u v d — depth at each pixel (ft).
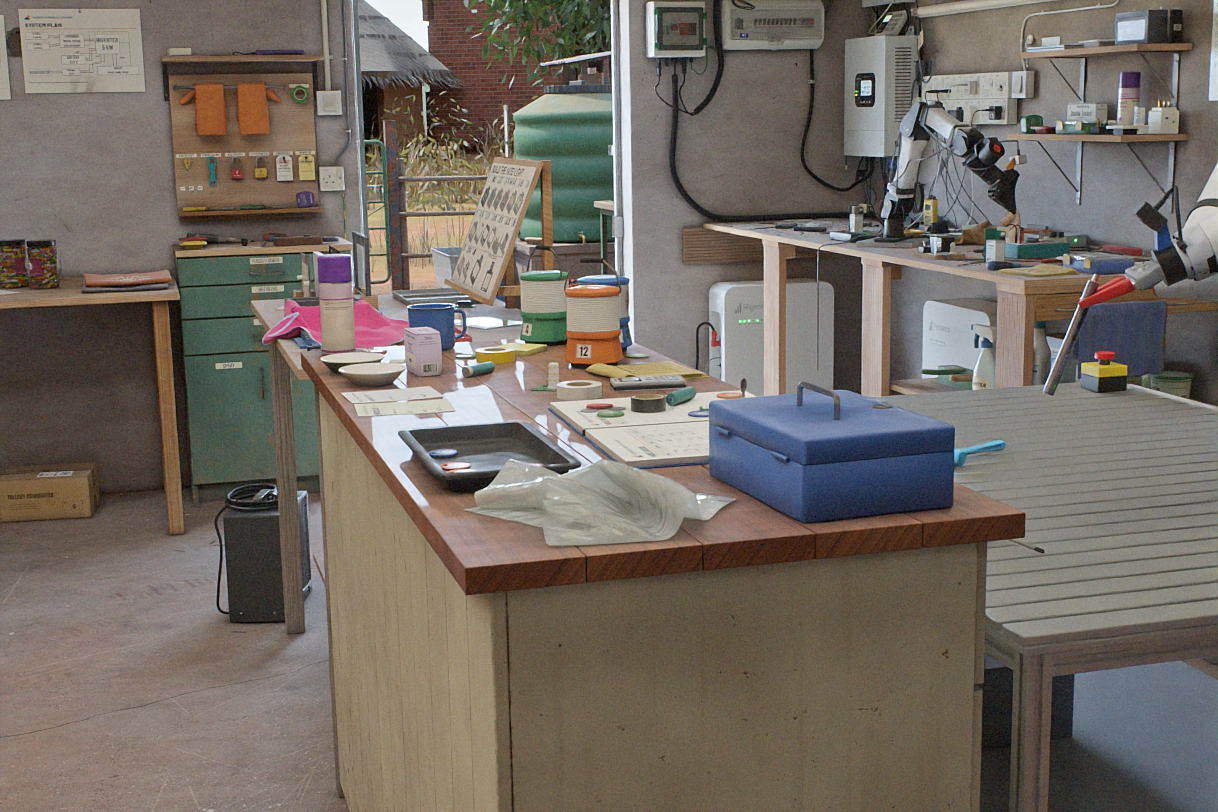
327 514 9.637
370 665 8.148
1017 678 6.101
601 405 7.365
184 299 18.061
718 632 5.320
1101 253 14.072
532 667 5.153
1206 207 8.117
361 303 11.529
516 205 11.365
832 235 17.676
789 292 20.554
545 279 9.534
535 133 33.917
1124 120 15.333
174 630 13.983
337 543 9.221
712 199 20.736
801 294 20.606
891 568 5.463
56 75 18.223
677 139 20.456
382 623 7.588
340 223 19.438
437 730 6.254
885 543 5.364
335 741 10.425
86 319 18.800
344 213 19.399
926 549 5.489
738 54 20.487
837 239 17.568
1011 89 17.551
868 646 5.491
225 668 12.996
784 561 5.269
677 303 20.852
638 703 5.282
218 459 18.485
